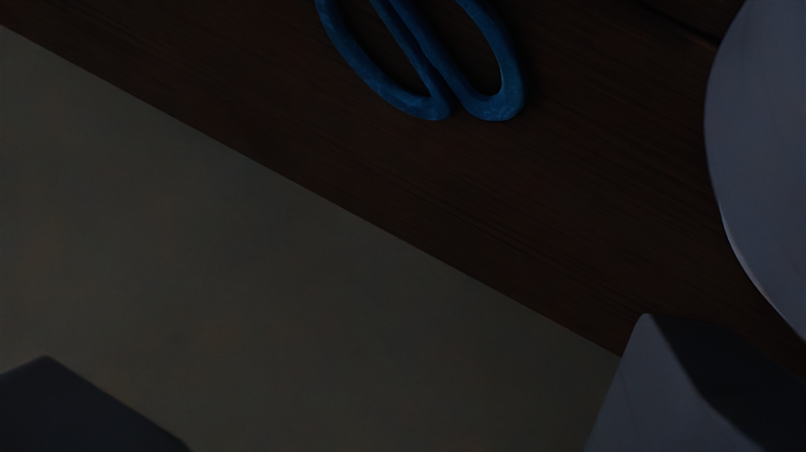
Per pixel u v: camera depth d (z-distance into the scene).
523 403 0.865
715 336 0.155
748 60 0.111
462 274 0.910
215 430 0.831
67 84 0.953
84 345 0.850
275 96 0.405
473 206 0.397
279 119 0.416
